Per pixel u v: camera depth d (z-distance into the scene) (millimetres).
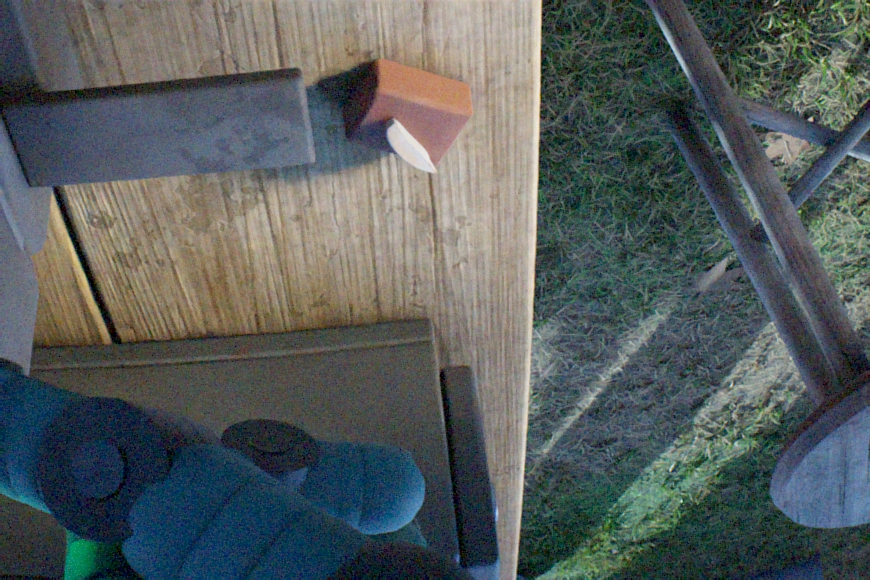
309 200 379
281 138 303
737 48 1368
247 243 391
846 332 907
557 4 1329
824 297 934
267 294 409
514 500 517
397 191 379
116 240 388
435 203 383
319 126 359
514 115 360
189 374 404
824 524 947
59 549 352
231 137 303
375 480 164
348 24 335
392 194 379
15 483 128
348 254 397
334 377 398
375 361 402
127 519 119
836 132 1154
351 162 369
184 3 328
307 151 307
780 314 1121
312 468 163
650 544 2236
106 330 421
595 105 1415
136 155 305
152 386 401
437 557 113
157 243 390
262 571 111
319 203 380
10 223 290
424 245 396
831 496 906
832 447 843
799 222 995
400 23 336
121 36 334
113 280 401
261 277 403
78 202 376
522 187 380
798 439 853
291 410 389
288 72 293
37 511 364
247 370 403
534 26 339
